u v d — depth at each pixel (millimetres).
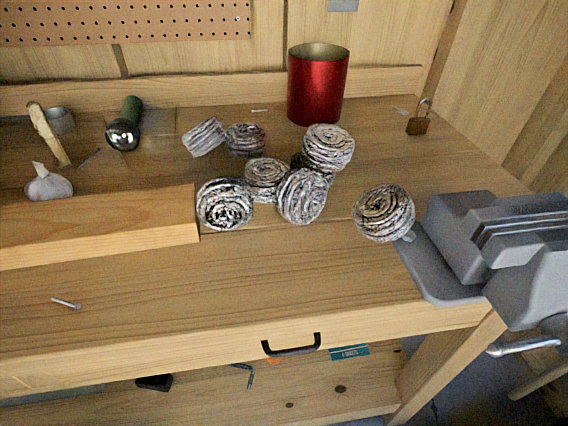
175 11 620
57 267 393
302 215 421
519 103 989
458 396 1083
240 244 424
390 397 880
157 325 337
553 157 1022
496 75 911
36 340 324
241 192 406
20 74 725
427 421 1028
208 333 333
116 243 396
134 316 344
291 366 940
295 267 396
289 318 344
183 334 330
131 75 762
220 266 396
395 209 382
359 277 385
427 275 371
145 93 711
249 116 712
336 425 1018
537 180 1085
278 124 684
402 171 554
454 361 651
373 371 931
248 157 578
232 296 364
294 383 905
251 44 756
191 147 549
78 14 600
